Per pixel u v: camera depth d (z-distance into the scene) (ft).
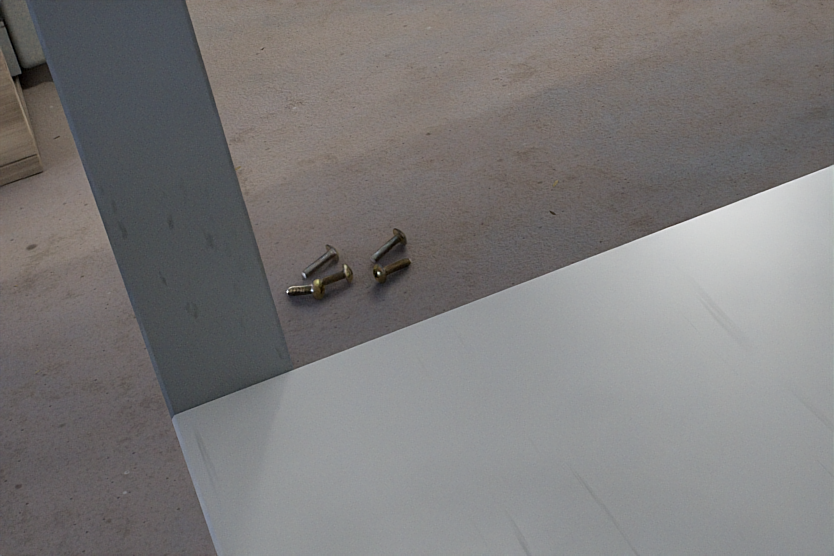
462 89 4.235
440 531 1.590
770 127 3.722
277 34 4.817
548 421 1.699
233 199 1.765
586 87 4.092
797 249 1.868
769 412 1.635
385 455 1.710
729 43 4.127
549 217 3.597
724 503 1.537
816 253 1.853
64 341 3.598
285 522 1.653
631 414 1.679
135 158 1.707
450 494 1.634
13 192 4.296
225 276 1.804
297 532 1.635
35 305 3.761
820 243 1.868
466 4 4.702
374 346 1.887
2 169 4.319
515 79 4.218
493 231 3.598
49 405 3.393
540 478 1.625
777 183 3.512
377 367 1.850
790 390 1.657
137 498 3.059
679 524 1.526
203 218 1.764
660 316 1.815
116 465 3.162
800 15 4.174
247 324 1.841
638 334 1.795
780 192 1.979
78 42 1.632
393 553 1.578
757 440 1.603
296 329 3.434
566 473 1.623
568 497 1.592
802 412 1.624
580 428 1.678
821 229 1.892
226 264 1.798
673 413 1.666
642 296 1.855
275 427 1.795
